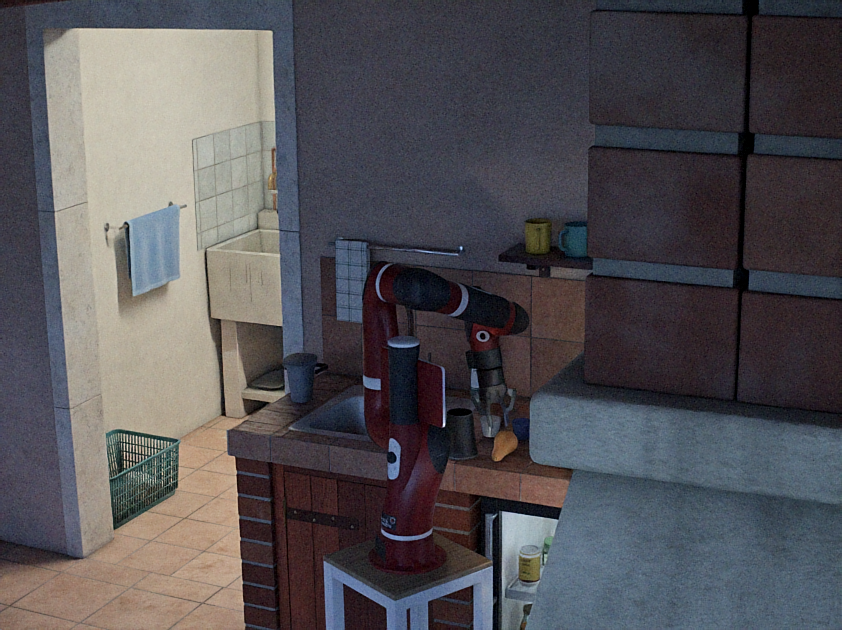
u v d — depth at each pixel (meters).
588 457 0.847
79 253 5.555
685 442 0.820
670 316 0.833
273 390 7.321
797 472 0.797
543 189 4.599
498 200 4.670
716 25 0.780
